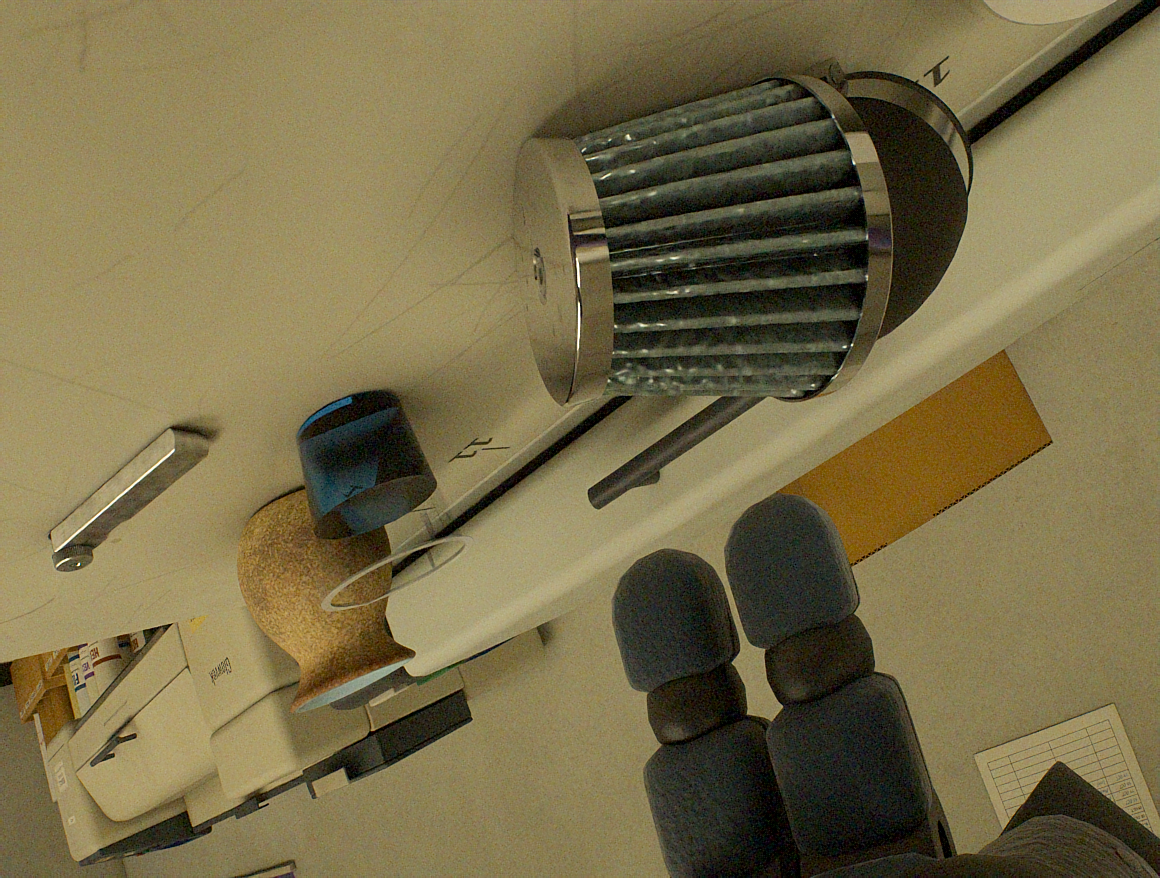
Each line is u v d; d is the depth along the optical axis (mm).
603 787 1253
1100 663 814
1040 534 857
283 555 273
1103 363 810
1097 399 815
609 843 1249
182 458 202
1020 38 239
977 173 281
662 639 87
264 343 188
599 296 144
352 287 188
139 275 140
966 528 911
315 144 136
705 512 380
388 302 204
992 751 887
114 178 115
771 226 156
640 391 176
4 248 113
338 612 281
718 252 147
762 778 79
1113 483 806
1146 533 784
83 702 2117
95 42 92
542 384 333
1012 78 269
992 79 261
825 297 161
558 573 410
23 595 241
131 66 99
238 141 124
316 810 1785
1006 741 880
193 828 1435
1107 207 252
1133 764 787
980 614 901
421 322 224
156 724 1038
